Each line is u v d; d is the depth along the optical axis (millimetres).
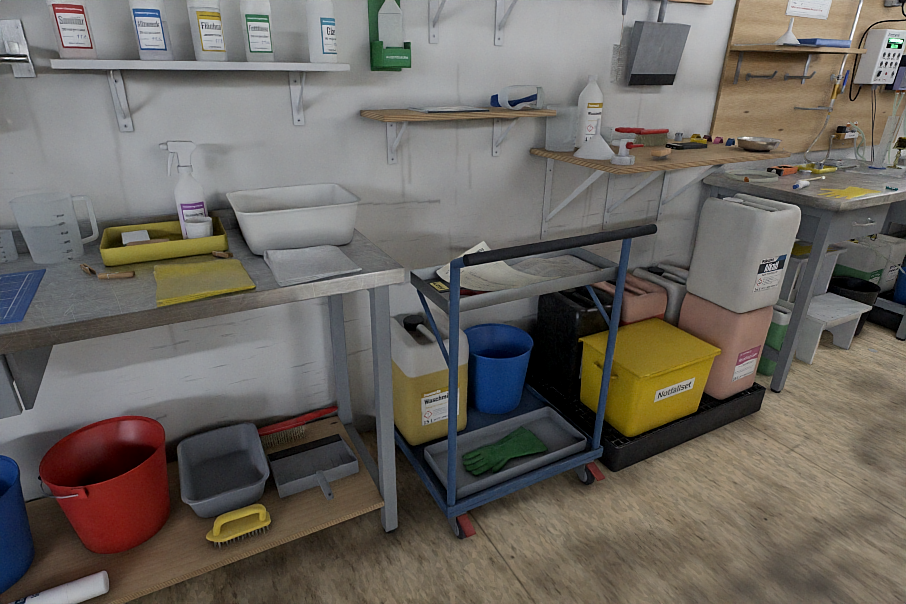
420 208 1838
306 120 1557
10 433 1489
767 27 2288
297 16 1448
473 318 2130
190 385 1682
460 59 1710
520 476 1691
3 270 1222
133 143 1377
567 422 1880
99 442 1489
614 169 1607
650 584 1482
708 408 2080
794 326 2237
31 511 1514
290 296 1167
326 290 1202
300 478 1643
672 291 2215
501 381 1913
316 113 1563
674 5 2034
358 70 1574
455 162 1837
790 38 2198
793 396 2345
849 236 2152
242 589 1451
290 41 1462
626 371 1817
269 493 1589
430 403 1771
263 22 1305
